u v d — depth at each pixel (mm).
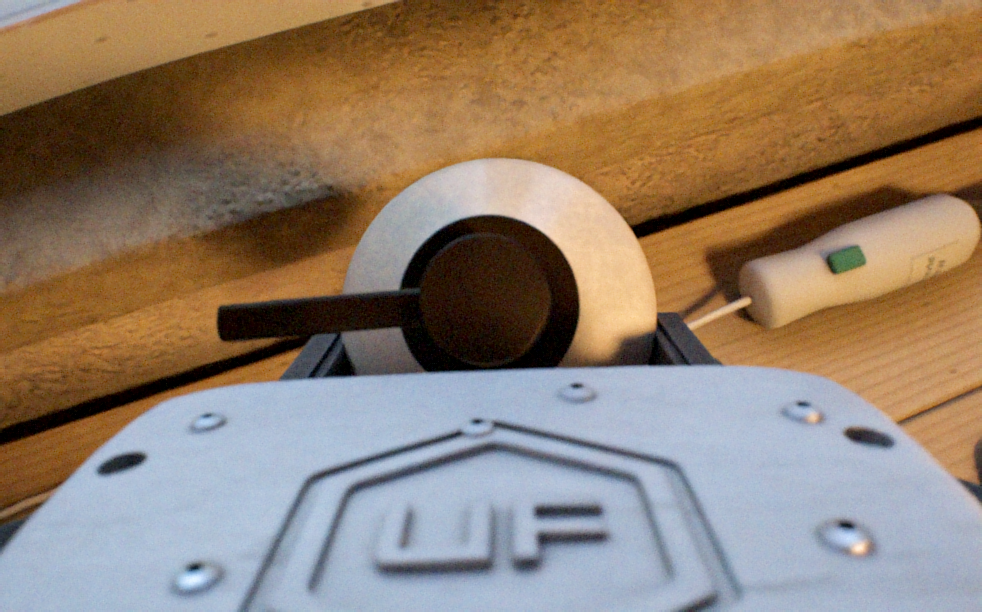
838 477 74
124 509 73
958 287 598
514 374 102
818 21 496
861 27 495
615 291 151
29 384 542
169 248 430
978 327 584
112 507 74
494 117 461
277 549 66
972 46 549
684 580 58
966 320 586
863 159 698
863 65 522
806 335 579
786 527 65
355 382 101
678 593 56
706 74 477
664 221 677
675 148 568
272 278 524
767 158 638
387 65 476
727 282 597
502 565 62
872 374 568
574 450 79
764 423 86
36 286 417
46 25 382
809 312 554
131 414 548
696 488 71
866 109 631
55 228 426
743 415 87
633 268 156
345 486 74
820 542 63
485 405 91
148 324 505
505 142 457
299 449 83
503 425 86
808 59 492
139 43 417
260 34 443
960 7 507
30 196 434
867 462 77
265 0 423
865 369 569
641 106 473
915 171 641
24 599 60
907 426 552
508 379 100
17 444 537
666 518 66
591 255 150
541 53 481
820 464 76
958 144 654
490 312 106
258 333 111
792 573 59
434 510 71
